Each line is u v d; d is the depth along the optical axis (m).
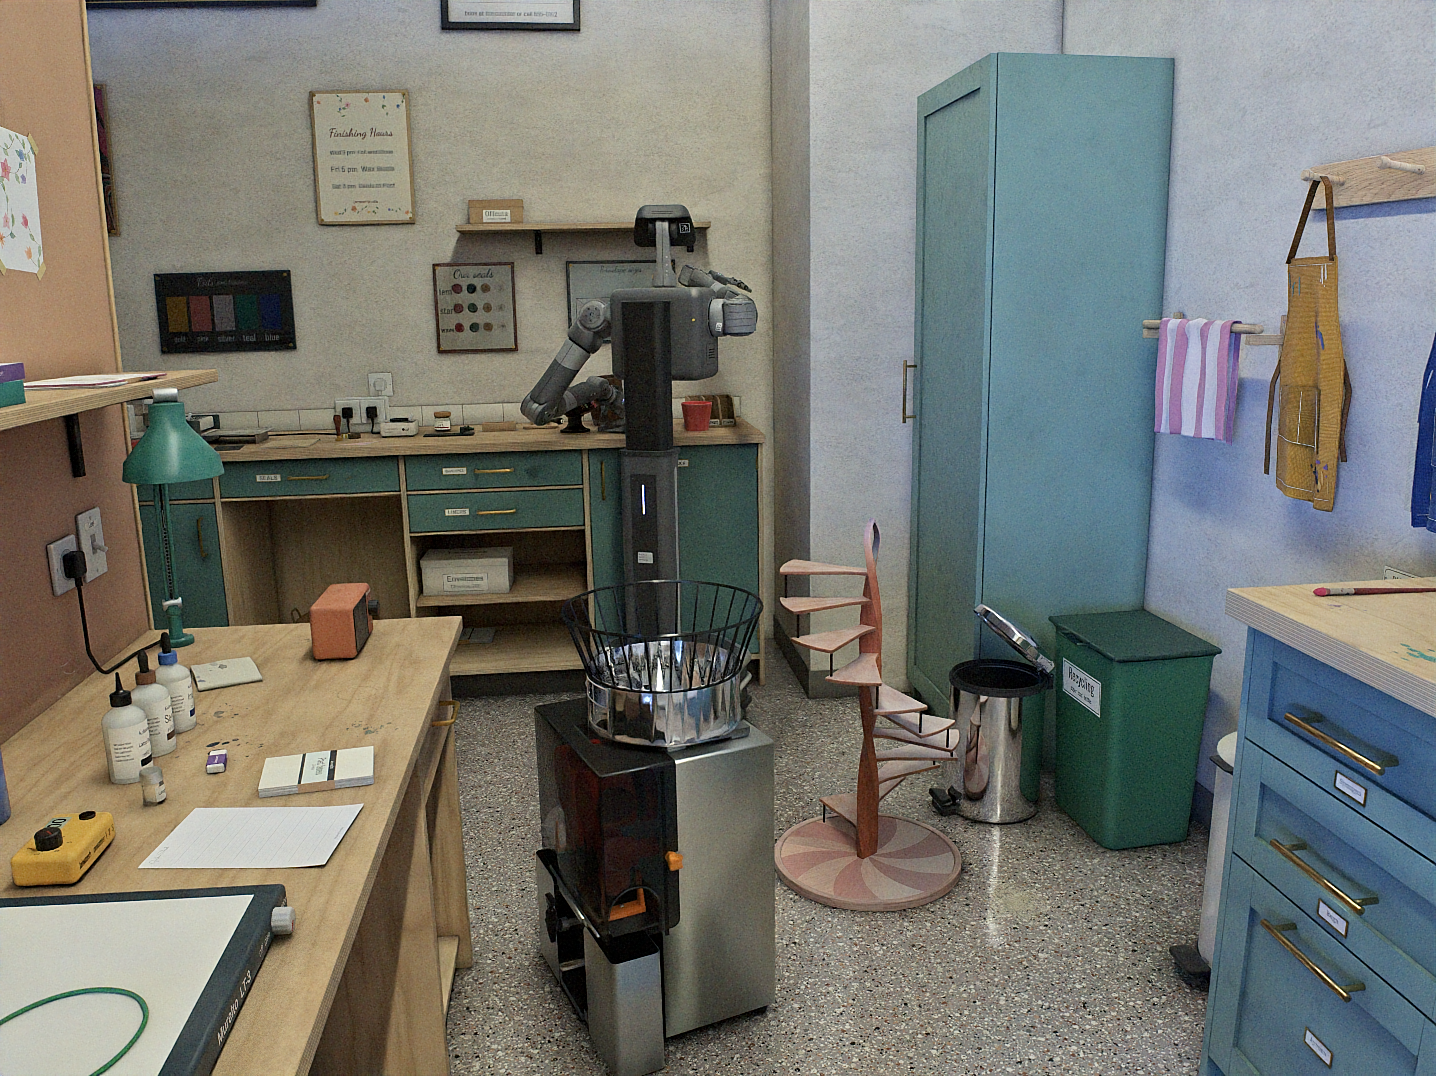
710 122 3.983
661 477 3.148
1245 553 2.568
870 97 3.360
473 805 2.981
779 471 4.153
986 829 2.798
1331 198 2.105
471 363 4.056
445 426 3.860
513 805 2.979
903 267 3.482
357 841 1.229
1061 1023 2.030
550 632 4.147
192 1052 0.821
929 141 3.230
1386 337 2.065
